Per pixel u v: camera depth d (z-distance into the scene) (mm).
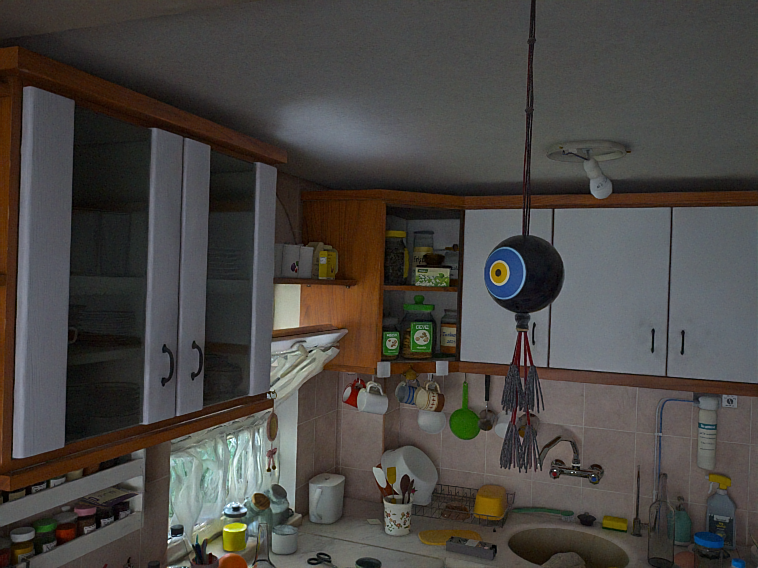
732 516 2410
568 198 2383
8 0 907
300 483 2587
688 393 2545
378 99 1396
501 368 2485
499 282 698
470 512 2546
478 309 2519
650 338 2292
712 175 2178
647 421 2598
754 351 2173
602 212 2354
